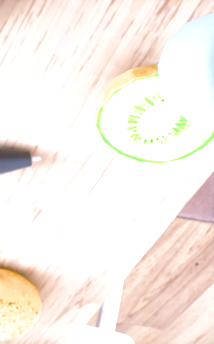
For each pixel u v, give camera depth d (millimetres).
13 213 319
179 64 77
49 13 242
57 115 278
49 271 354
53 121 280
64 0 238
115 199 317
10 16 241
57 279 360
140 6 242
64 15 243
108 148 293
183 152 257
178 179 310
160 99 237
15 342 407
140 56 259
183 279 1462
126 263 353
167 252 1388
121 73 264
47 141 288
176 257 1402
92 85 268
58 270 354
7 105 272
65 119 280
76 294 371
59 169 300
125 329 1602
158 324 1595
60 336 404
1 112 275
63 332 401
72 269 354
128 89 233
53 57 257
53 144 289
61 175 303
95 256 347
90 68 262
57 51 255
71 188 310
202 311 1566
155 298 1510
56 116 278
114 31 250
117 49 256
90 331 901
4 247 337
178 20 248
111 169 302
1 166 277
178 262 1415
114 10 243
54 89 268
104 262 351
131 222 329
